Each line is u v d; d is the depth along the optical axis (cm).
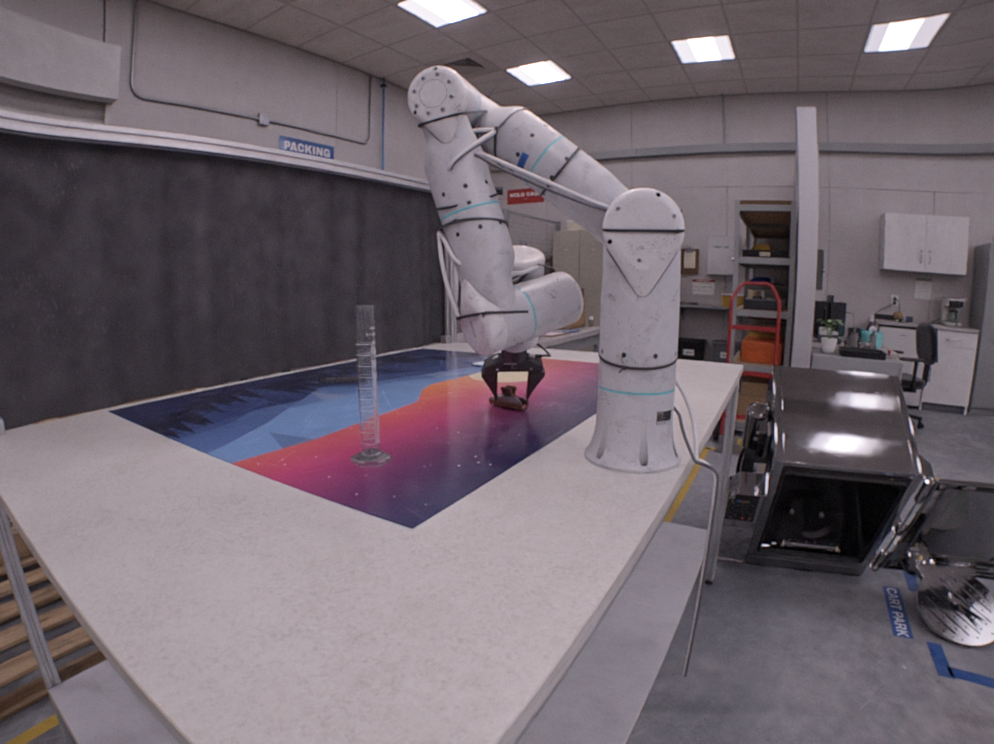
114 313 115.4
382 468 79.2
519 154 81.6
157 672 33.0
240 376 153.3
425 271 225.6
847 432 159.2
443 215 83.0
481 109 83.7
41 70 245.1
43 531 52.0
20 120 84.7
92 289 109.1
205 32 351.5
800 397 175.8
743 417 361.7
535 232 720.0
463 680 35.6
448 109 76.2
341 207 180.7
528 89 581.3
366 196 191.1
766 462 181.0
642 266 71.9
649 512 63.7
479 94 84.4
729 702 130.1
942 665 128.7
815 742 110.1
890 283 495.4
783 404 175.5
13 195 89.4
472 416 110.0
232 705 31.1
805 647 148.9
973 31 325.2
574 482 74.2
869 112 469.9
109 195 109.2
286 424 103.1
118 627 37.4
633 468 77.2
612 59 481.3
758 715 123.3
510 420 106.8
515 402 113.8
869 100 466.8
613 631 135.8
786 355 358.1
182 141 120.3
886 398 164.6
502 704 33.1
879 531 162.9
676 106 586.9
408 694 33.9
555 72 539.7
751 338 400.1
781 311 360.9
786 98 516.3
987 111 407.8
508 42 449.9
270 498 67.4
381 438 94.5
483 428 101.1
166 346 130.1
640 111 611.7
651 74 513.9
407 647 39.2
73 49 257.3
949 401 433.9
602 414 81.3
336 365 176.8
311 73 455.2
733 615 171.7
